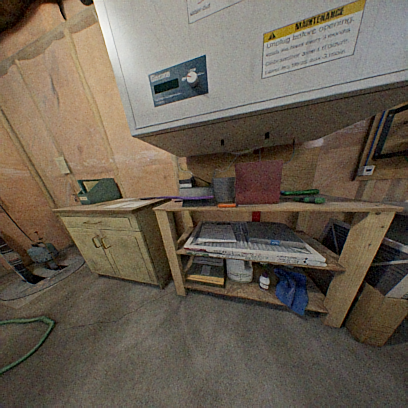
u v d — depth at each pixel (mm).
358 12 205
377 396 377
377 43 212
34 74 878
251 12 234
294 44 235
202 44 267
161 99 325
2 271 1043
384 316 427
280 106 275
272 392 396
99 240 740
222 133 415
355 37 215
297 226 759
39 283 931
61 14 726
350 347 485
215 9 244
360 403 367
